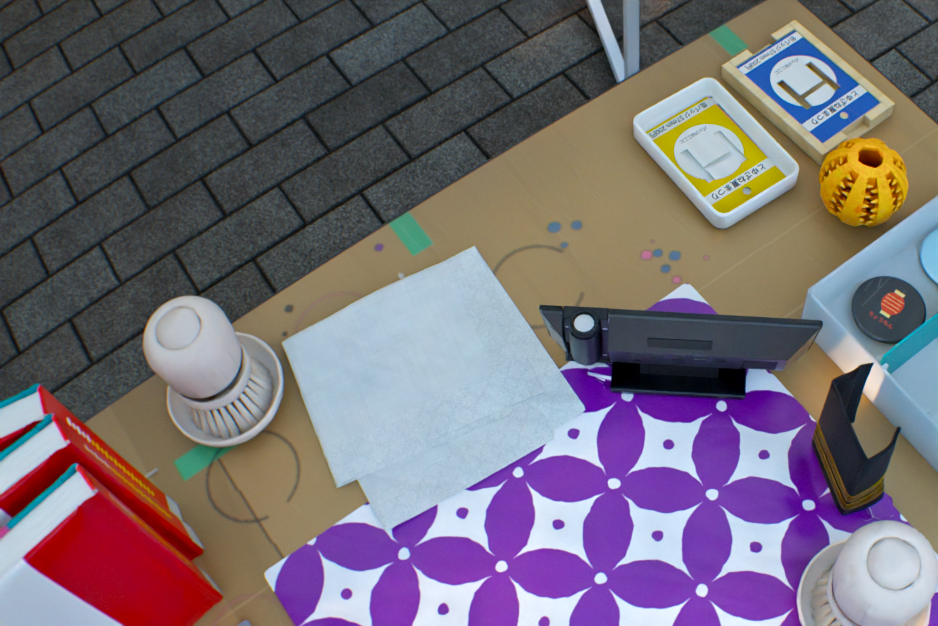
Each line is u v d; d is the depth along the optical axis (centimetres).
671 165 86.0
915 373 80.5
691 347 73.3
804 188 88.1
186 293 160.9
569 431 77.6
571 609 71.7
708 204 84.4
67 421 57.5
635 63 168.4
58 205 167.8
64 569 53.8
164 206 168.2
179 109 177.4
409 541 73.4
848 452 69.1
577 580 72.7
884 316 81.6
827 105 90.3
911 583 62.1
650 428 77.9
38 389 55.2
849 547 63.5
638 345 73.4
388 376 78.6
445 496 74.8
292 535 73.3
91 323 157.9
